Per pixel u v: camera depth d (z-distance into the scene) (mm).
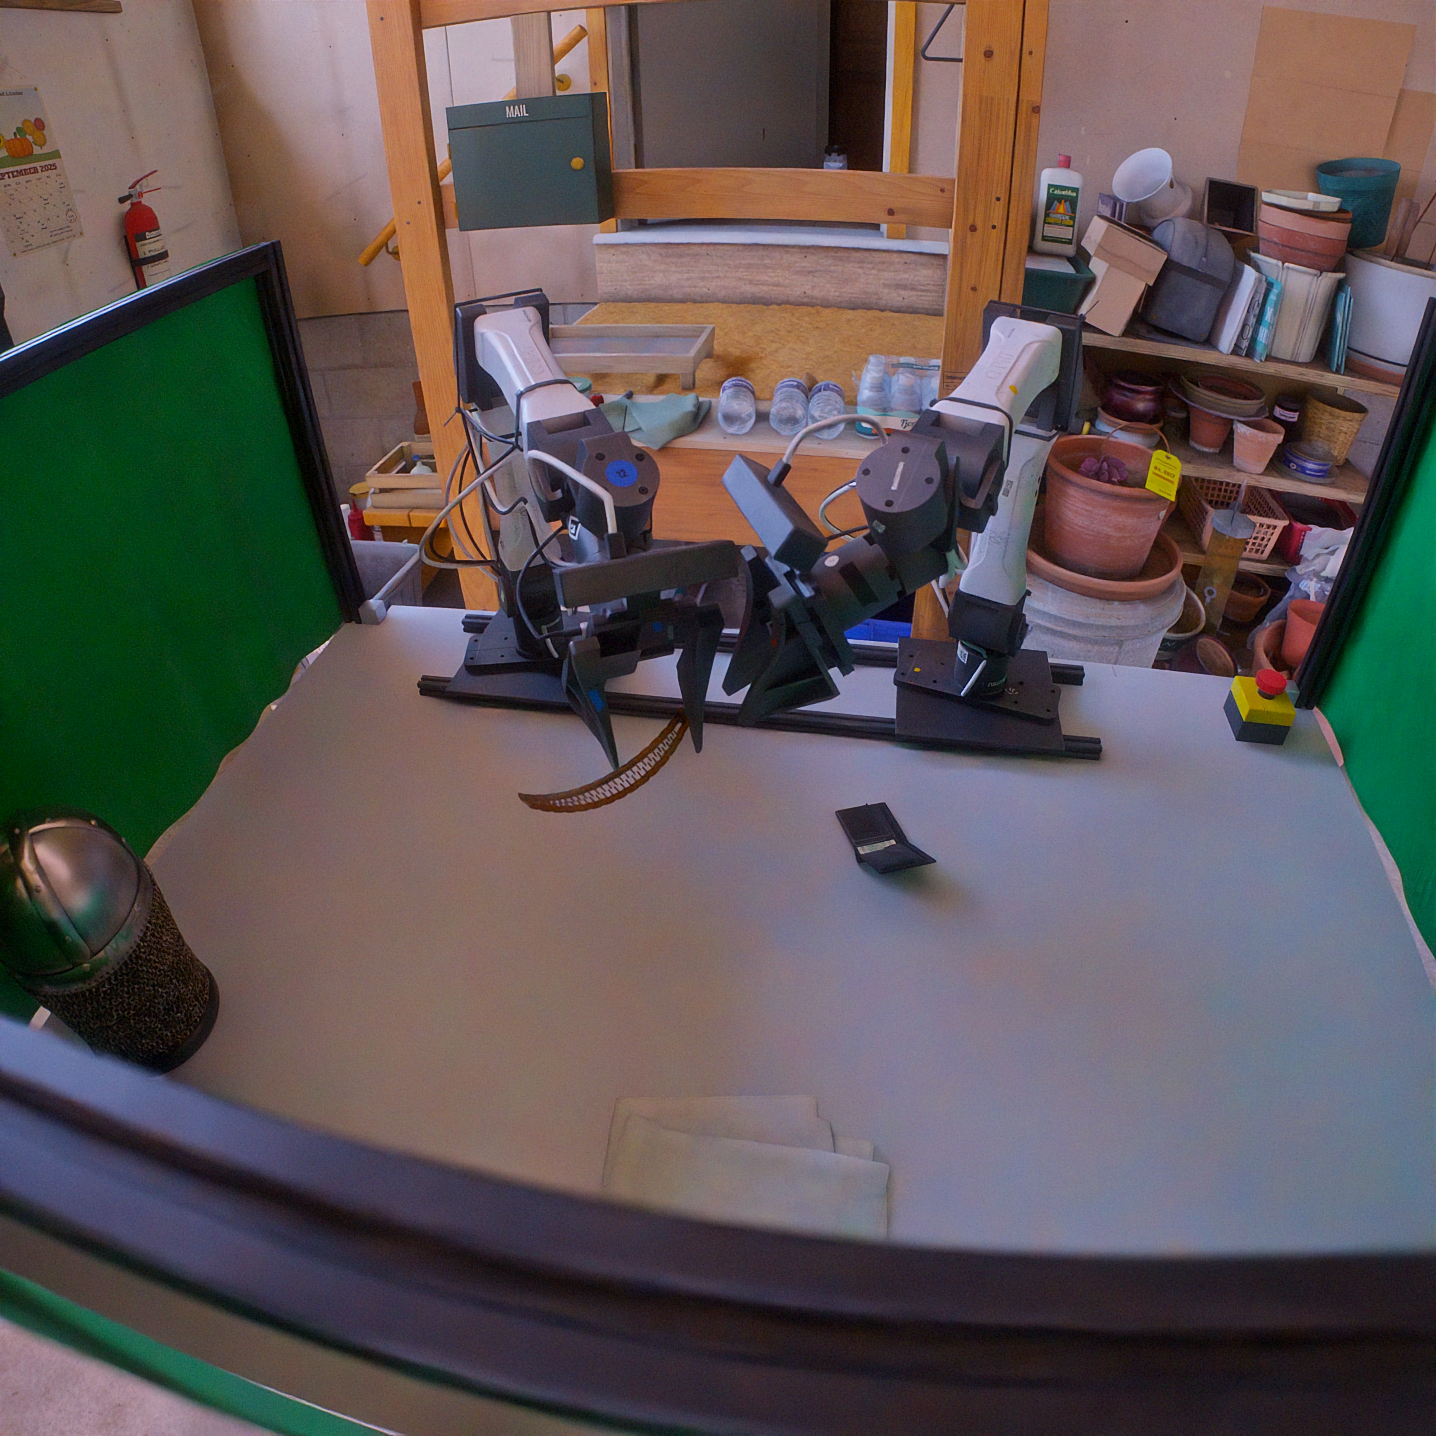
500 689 1072
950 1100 682
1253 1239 562
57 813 596
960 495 625
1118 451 1761
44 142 1826
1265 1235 563
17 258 1841
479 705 1091
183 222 2410
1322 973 749
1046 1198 610
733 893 858
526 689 1071
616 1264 108
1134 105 2032
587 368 1938
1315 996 730
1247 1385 89
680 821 934
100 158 2015
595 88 2256
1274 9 1771
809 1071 708
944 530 622
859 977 780
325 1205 114
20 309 1889
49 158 1854
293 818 939
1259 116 1950
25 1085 122
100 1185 110
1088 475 1694
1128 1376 97
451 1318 101
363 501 3385
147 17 2030
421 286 1556
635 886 866
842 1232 588
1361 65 1797
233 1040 717
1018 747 982
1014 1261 106
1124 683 1109
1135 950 788
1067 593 1700
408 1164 118
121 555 800
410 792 971
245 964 784
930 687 1047
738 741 1032
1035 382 734
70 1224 105
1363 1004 716
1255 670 2089
